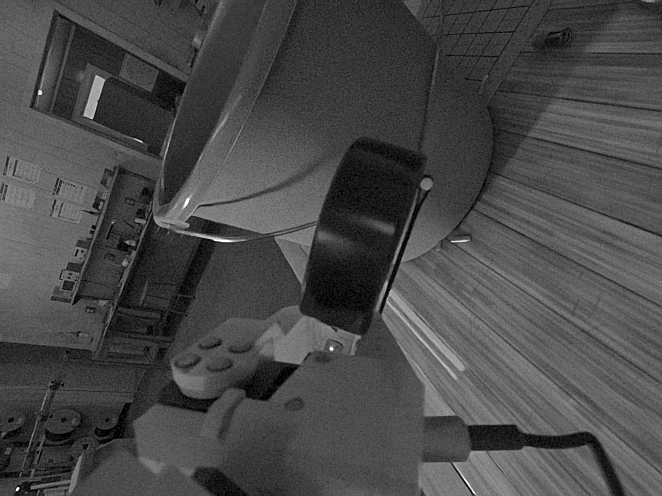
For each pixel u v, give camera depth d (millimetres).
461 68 384
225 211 252
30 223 3804
